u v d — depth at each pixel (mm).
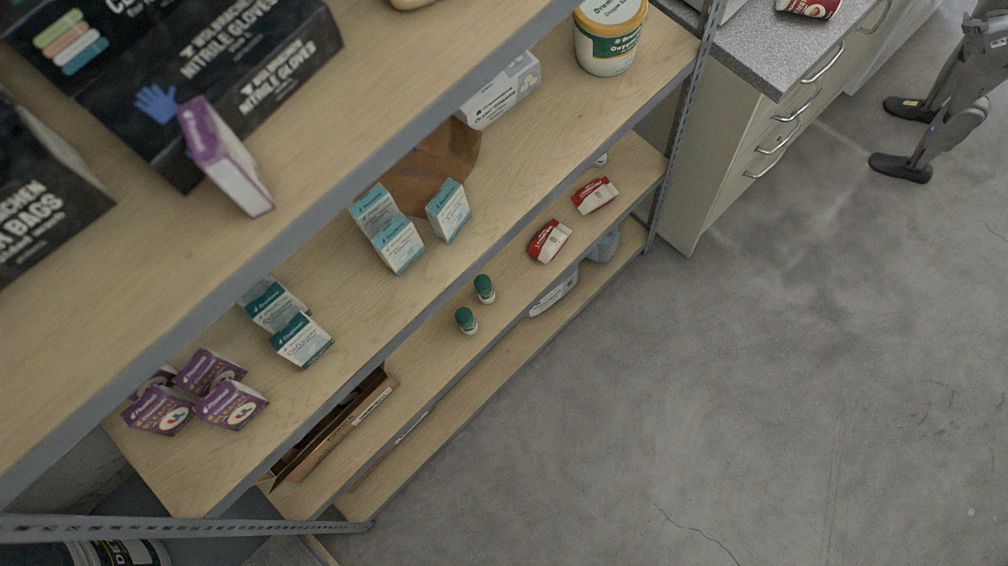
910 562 1855
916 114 2255
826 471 1936
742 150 1578
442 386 1499
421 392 1495
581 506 1923
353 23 750
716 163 1620
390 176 1171
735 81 1349
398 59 733
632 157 1664
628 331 2079
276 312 1016
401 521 1921
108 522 798
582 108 1209
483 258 1138
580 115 1205
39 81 737
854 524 1890
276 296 993
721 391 2015
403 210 1152
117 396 653
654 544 1887
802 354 2044
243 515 1549
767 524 1896
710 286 2117
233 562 1517
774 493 1921
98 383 629
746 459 1952
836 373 2023
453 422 1905
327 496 1431
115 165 701
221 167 590
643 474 1946
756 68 1290
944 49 2371
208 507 1010
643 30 1259
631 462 1958
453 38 740
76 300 655
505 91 1157
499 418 2006
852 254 2139
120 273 663
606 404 2011
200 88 651
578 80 1228
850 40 1642
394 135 706
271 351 1083
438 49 736
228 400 954
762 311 2088
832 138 2270
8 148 595
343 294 1111
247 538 1533
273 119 714
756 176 1797
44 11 650
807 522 1895
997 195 2192
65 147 668
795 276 2121
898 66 2353
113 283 660
